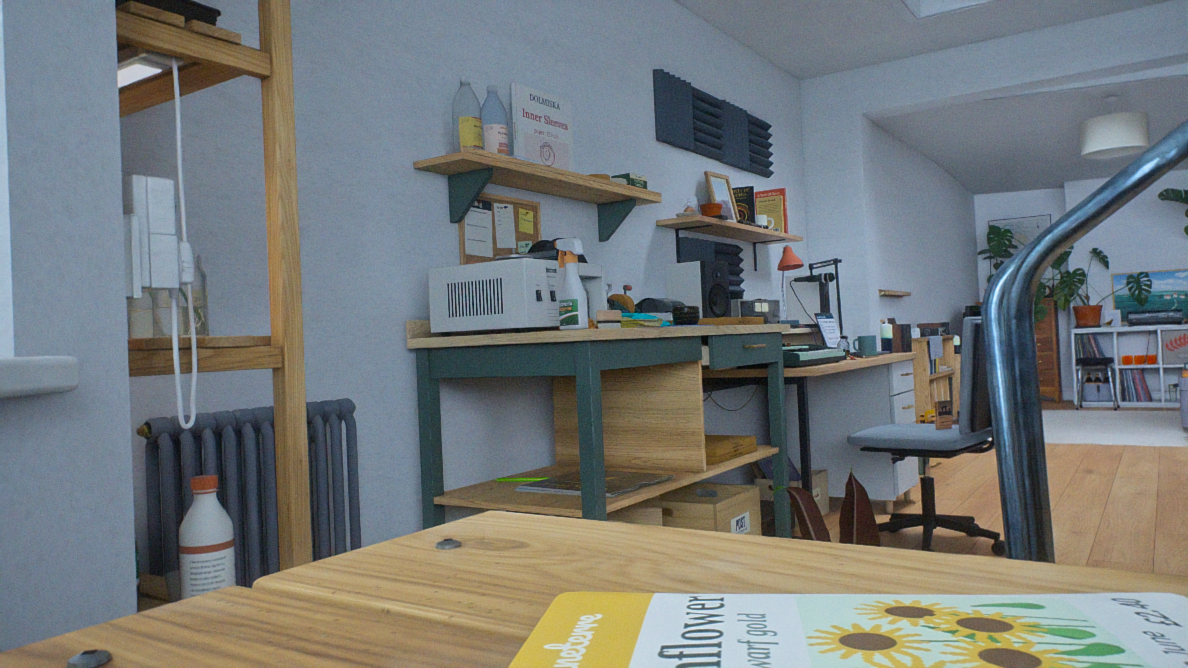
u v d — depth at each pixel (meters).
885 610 0.141
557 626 0.148
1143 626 0.132
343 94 2.234
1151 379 8.478
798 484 3.849
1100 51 4.253
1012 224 9.478
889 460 3.985
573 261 2.076
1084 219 0.882
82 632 0.170
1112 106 5.594
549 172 2.650
